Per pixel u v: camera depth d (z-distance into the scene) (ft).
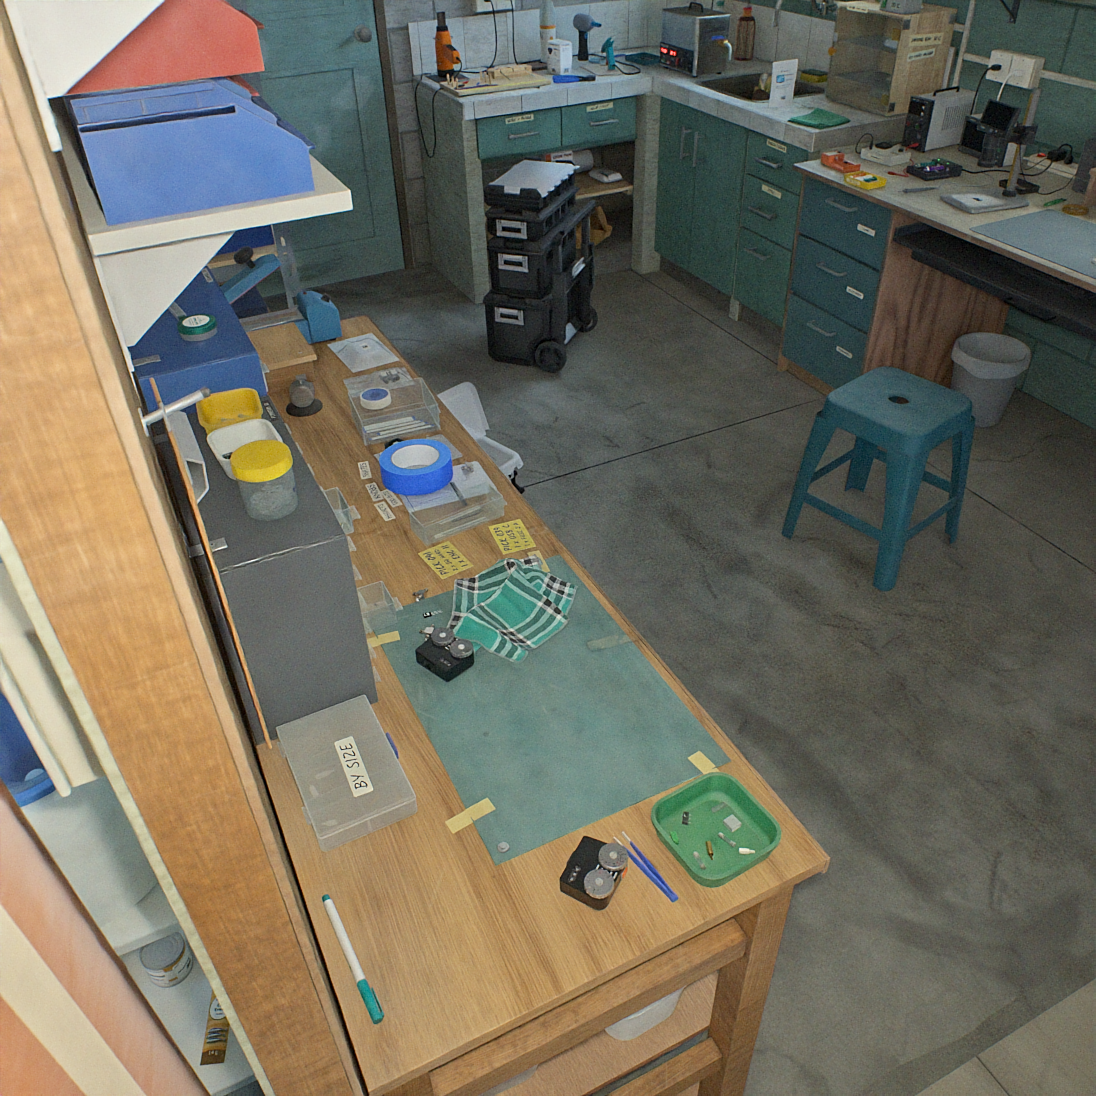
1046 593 8.185
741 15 13.335
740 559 8.663
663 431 10.485
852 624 7.937
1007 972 5.531
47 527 1.159
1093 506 9.180
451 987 2.876
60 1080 1.325
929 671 7.483
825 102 11.211
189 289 4.637
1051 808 6.431
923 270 9.741
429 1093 2.925
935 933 5.738
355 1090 2.281
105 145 2.281
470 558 4.546
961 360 10.056
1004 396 10.144
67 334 1.048
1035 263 7.767
